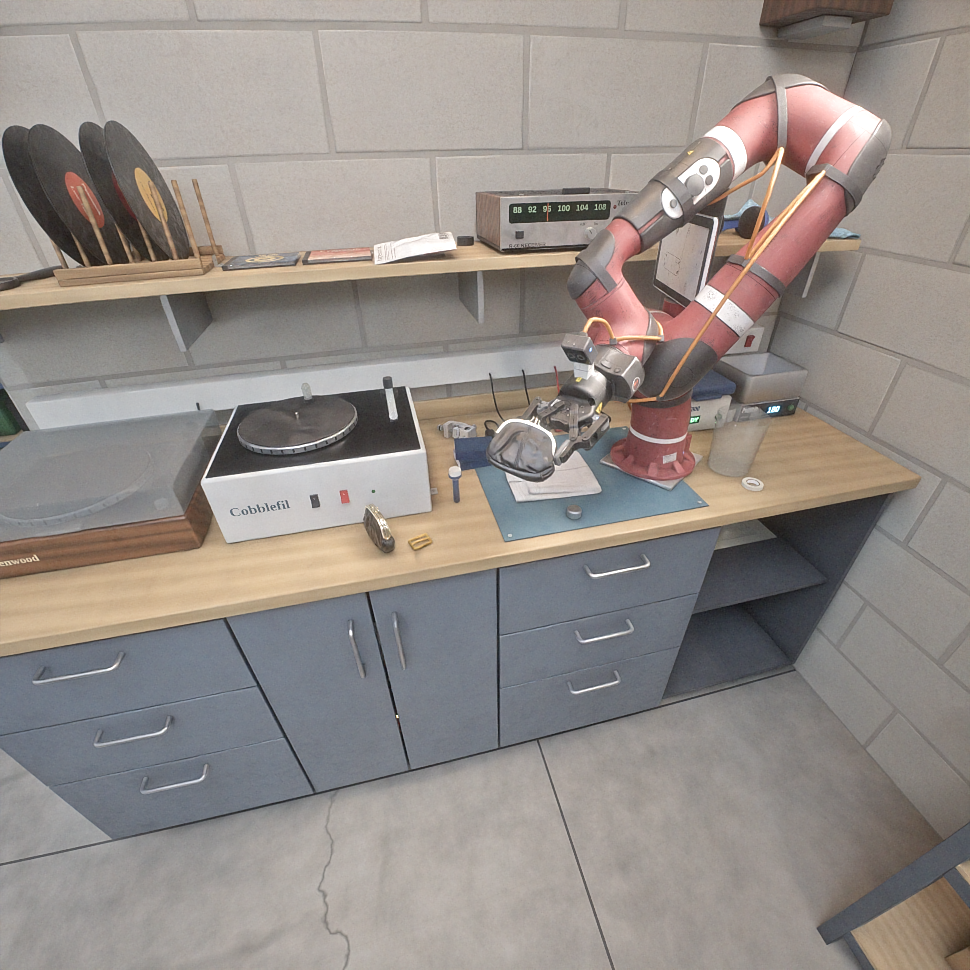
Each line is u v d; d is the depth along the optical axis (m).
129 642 0.870
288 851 1.283
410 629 1.030
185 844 1.296
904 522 1.255
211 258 1.010
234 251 1.107
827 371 1.414
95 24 0.849
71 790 1.072
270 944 1.121
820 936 1.108
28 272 1.027
